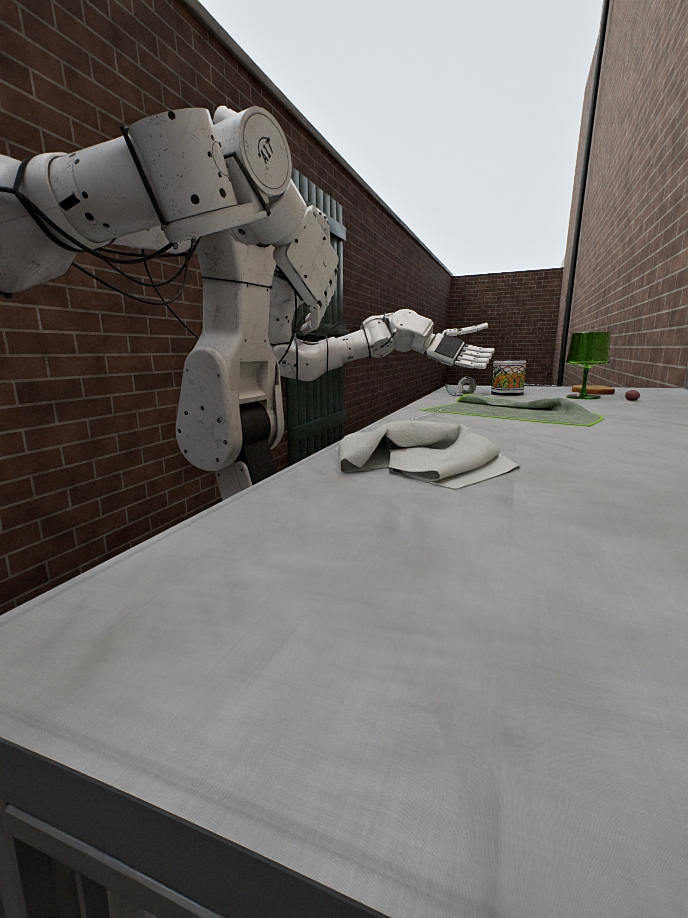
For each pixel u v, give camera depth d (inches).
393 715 6.33
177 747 5.89
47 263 19.03
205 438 37.11
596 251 165.79
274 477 18.14
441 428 21.31
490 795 5.23
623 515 13.68
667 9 99.59
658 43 104.11
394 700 6.60
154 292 72.68
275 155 18.71
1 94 50.93
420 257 246.58
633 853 4.67
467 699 6.61
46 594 9.63
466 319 350.88
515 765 5.59
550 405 35.34
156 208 16.66
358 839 4.78
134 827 5.42
